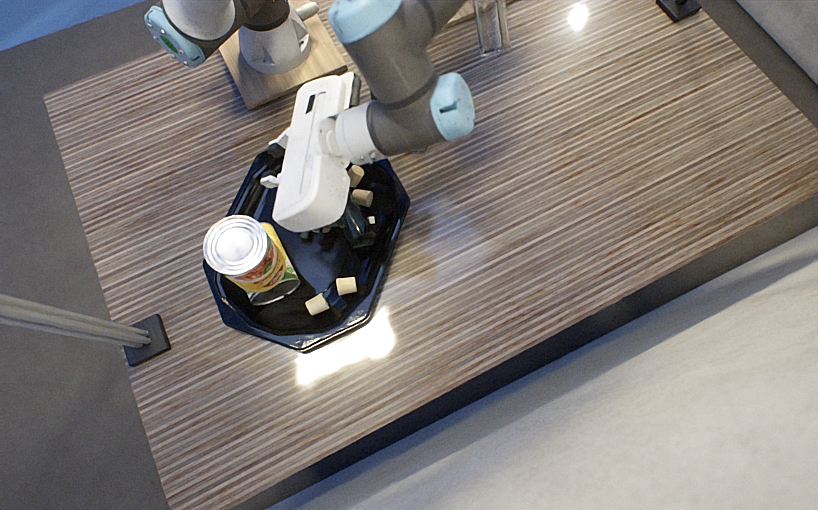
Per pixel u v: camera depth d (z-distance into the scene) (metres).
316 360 0.654
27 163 1.584
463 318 0.671
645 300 1.396
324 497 0.871
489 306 0.676
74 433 1.295
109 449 1.280
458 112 0.414
